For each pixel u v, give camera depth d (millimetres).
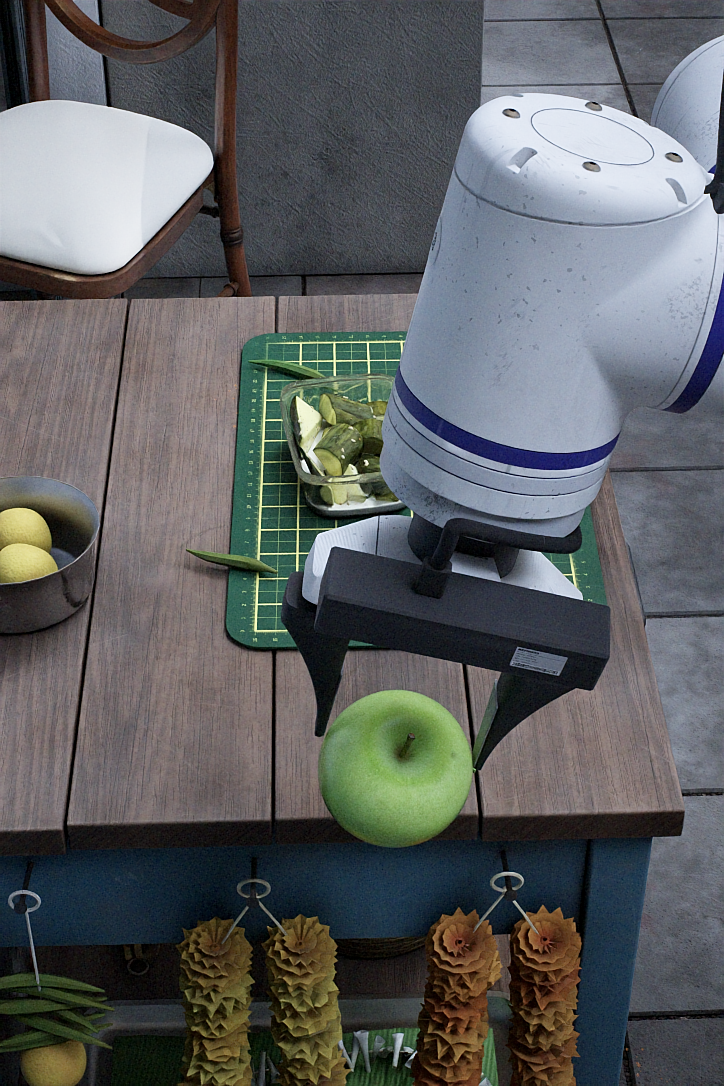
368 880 1116
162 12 2685
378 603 792
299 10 2689
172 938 1144
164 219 2206
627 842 1094
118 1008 1553
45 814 1062
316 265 2950
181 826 1059
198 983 1112
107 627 1187
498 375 761
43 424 1360
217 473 1313
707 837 2040
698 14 3751
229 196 2387
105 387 1397
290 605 870
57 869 1103
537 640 798
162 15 2688
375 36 2717
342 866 1108
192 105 2776
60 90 2728
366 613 794
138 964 1613
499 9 3773
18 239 2124
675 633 2300
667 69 3551
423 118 2800
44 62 2424
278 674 1152
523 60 3584
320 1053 1156
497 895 1128
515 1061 1184
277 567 1227
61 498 1224
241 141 2814
